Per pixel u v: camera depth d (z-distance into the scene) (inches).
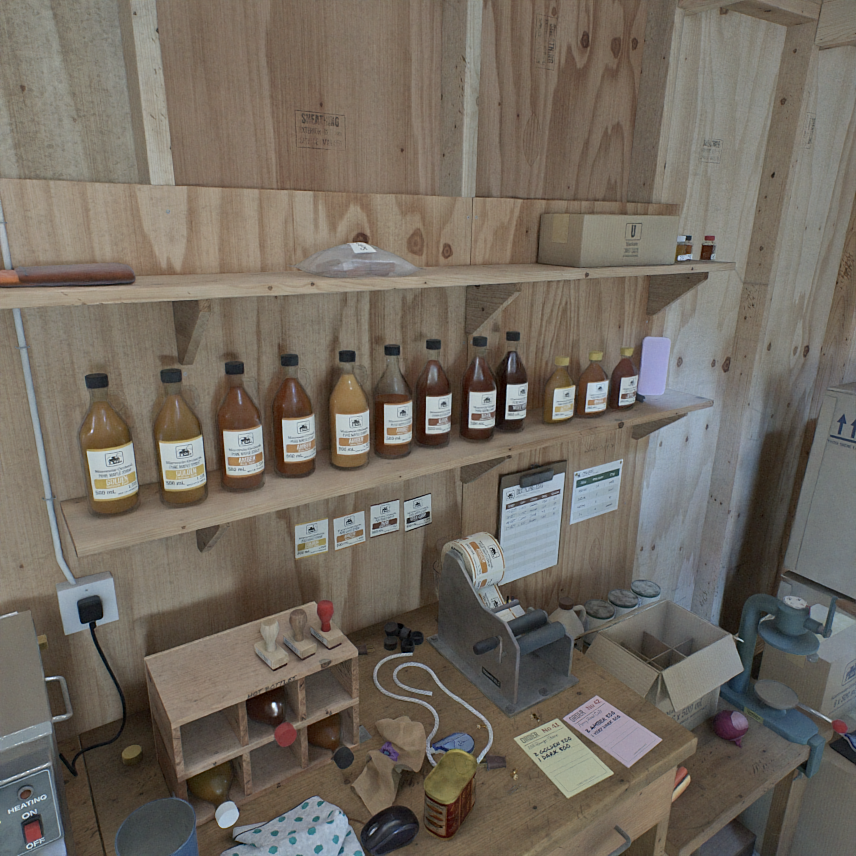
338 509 55.85
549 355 65.11
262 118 47.88
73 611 44.49
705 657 61.04
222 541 50.62
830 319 102.20
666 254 60.45
